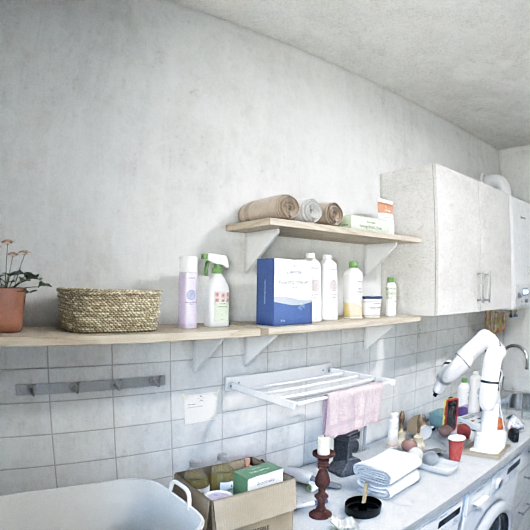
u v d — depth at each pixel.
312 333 1.852
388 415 2.159
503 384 3.009
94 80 1.333
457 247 2.005
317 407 1.860
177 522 1.052
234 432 1.605
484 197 2.218
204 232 1.569
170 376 1.462
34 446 1.174
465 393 2.379
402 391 2.231
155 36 1.463
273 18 1.628
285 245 1.787
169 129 1.495
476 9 1.422
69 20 1.273
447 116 2.563
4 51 1.151
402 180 2.061
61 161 1.272
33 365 1.195
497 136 2.825
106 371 1.331
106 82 1.358
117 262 1.375
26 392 1.173
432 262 1.920
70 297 1.105
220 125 1.620
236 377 1.603
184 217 1.523
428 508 1.343
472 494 1.565
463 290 2.032
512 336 2.988
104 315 1.133
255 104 1.720
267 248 1.733
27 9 1.186
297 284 1.539
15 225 1.186
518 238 2.609
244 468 1.255
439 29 1.607
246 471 1.233
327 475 1.355
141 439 1.386
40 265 1.229
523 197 2.960
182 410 1.482
